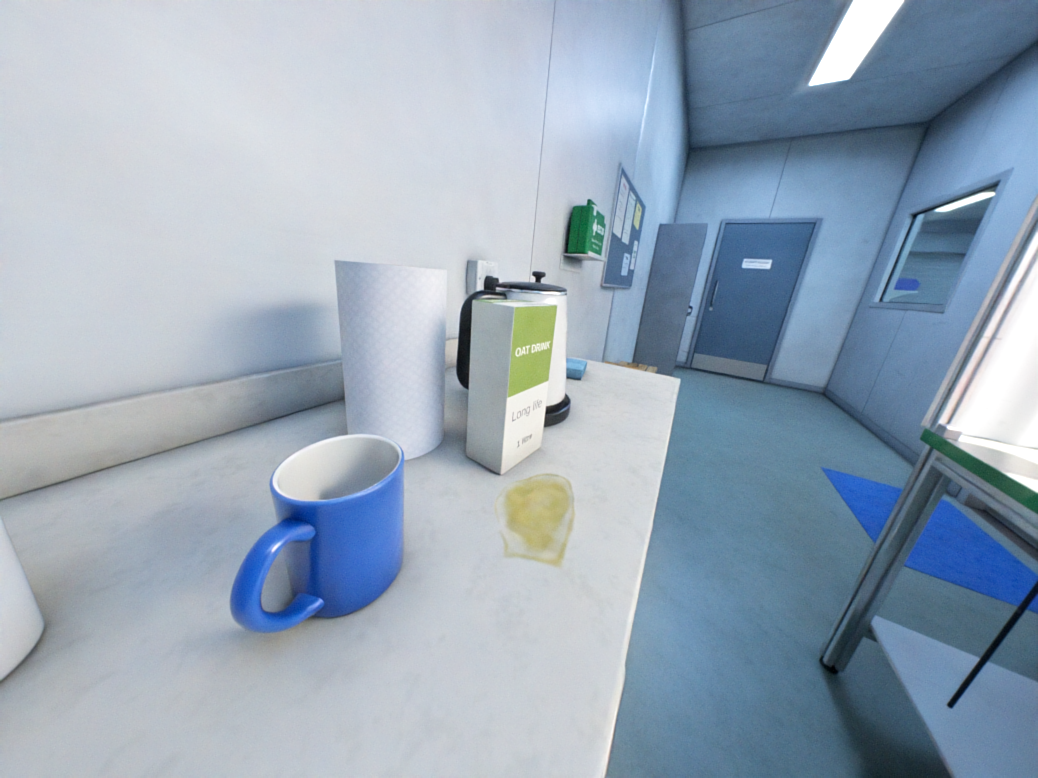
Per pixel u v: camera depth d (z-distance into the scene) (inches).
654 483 14.65
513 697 6.75
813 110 121.48
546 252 43.92
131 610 7.75
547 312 14.13
